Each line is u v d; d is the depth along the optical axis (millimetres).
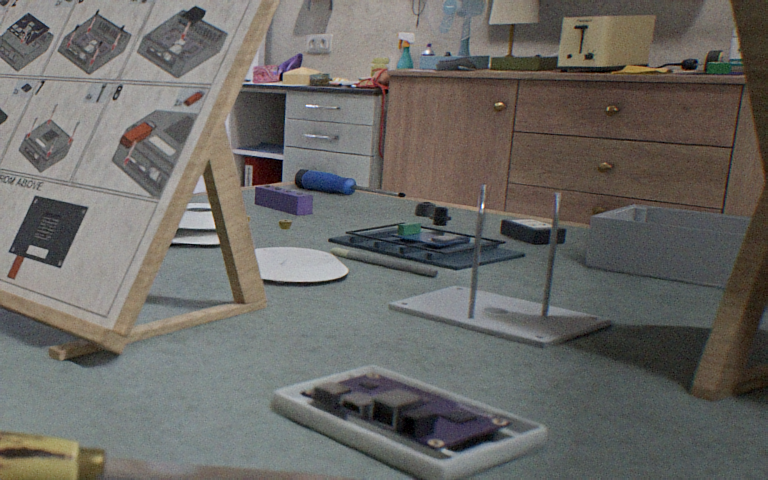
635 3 3493
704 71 3129
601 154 3211
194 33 686
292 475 443
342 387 528
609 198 3207
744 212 2894
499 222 1080
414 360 629
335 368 615
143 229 639
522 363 624
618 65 3252
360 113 4012
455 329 695
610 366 619
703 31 3327
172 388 581
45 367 619
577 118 3262
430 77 3713
